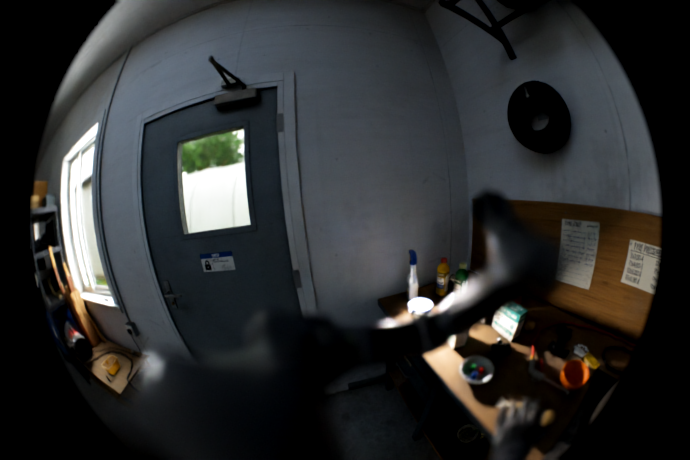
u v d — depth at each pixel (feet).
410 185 3.240
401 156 3.141
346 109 2.833
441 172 3.369
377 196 3.123
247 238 2.739
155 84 1.819
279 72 2.489
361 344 0.816
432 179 3.335
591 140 0.805
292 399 0.263
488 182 3.009
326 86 2.705
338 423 2.564
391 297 3.152
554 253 0.390
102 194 1.722
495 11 1.192
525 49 1.206
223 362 0.337
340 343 0.711
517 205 2.363
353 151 2.946
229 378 0.289
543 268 0.395
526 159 2.072
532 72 1.338
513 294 0.528
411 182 3.238
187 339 2.586
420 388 1.957
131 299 2.142
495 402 0.800
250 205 2.685
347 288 3.194
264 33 2.258
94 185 1.544
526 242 0.435
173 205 2.357
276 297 2.945
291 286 2.983
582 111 0.787
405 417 2.515
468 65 2.558
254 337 0.566
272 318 0.671
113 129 1.604
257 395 0.259
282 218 2.834
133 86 1.581
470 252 3.705
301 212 2.833
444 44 2.873
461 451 0.924
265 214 2.767
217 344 2.759
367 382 3.596
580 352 0.561
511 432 0.262
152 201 2.221
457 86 3.092
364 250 3.180
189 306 2.572
